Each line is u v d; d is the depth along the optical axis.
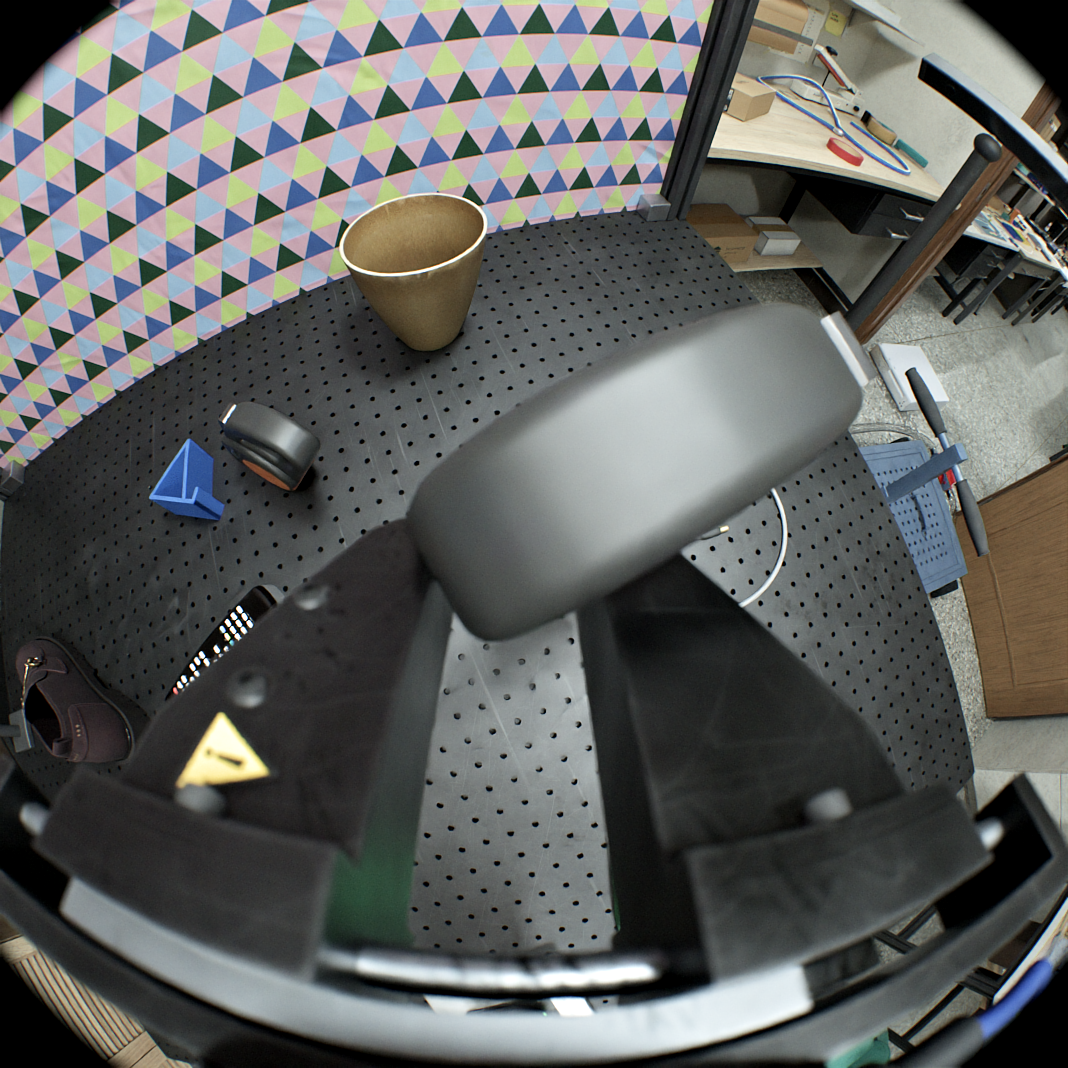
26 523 0.416
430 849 0.360
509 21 0.272
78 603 0.394
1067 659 0.773
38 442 0.433
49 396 0.391
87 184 0.209
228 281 0.455
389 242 0.436
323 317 0.529
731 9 0.249
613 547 0.059
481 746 0.394
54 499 0.432
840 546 0.472
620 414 0.059
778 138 0.645
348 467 0.467
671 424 0.059
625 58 0.347
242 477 0.458
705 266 0.595
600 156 0.505
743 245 1.326
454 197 0.396
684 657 0.061
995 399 1.689
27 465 0.444
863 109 0.884
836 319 0.094
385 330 0.524
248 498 0.451
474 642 0.423
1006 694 1.062
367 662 0.057
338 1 0.188
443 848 0.361
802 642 0.436
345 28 0.222
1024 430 1.659
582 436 0.059
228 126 0.266
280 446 0.320
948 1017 0.630
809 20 0.589
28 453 0.431
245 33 0.175
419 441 0.480
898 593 0.459
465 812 0.374
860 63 0.724
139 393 0.488
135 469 0.453
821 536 0.474
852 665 0.430
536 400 0.062
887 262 1.155
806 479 0.494
